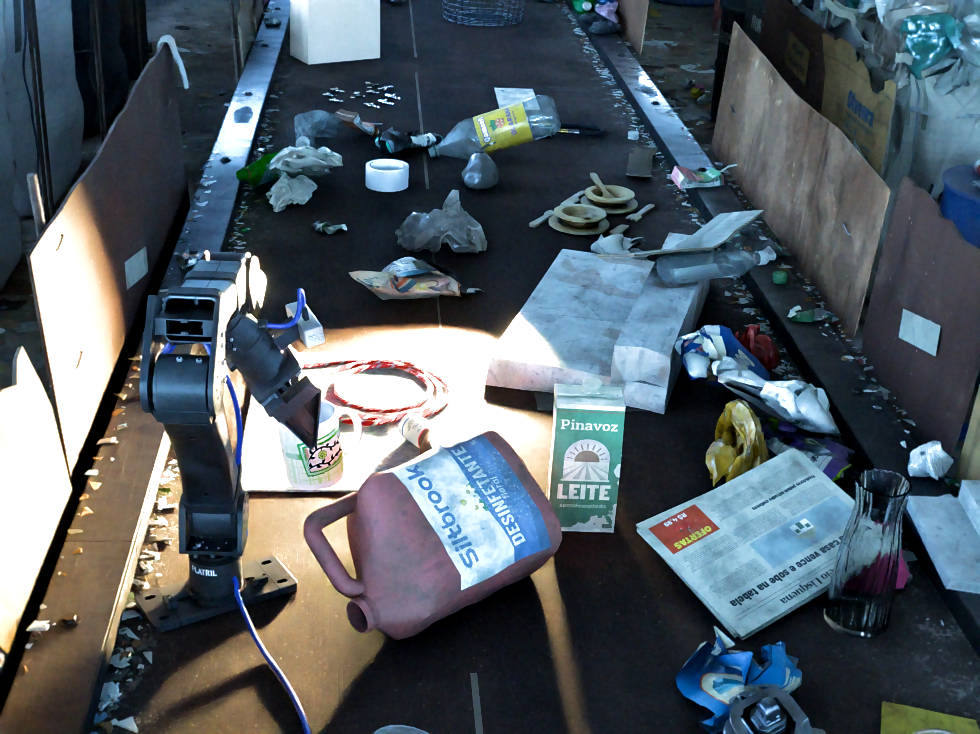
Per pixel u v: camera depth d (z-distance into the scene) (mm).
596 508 1842
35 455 1693
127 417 2021
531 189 3188
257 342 1700
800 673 1527
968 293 1990
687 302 2327
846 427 2111
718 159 3399
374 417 2106
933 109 4449
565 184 3234
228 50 7960
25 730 1398
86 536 1730
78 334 1958
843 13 4920
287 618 1652
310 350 2341
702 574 1708
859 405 2165
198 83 7241
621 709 1527
